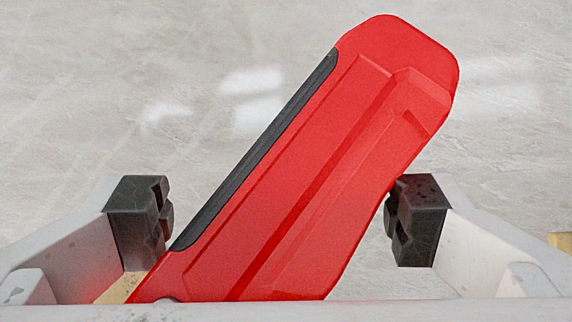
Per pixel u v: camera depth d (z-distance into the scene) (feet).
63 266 0.253
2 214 1.007
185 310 0.172
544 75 0.955
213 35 1.009
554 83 0.953
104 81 1.017
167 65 1.010
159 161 0.994
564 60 0.955
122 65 1.017
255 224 0.299
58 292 0.254
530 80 0.956
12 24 1.042
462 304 0.177
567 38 0.959
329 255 0.296
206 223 0.295
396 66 0.336
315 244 0.298
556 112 0.948
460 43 0.972
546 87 0.953
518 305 0.177
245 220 0.299
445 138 0.958
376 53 0.338
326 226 0.301
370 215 0.305
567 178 0.935
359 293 0.943
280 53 0.996
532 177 0.940
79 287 0.268
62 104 1.019
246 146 0.984
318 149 0.316
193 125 0.995
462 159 0.952
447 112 0.333
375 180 0.312
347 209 0.305
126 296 0.944
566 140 0.942
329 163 0.313
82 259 0.264
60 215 0.998
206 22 1.013
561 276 0.222
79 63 1.024
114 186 0.300
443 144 0.957
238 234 0.296
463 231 0.273
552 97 0.951
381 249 0.948
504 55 0.964
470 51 0.970
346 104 0.327
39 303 0.215
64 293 0.258
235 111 0.992
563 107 0.948
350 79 0.333
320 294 0.289
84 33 1.029
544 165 0.940
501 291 0.234
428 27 0.980
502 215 0.938
